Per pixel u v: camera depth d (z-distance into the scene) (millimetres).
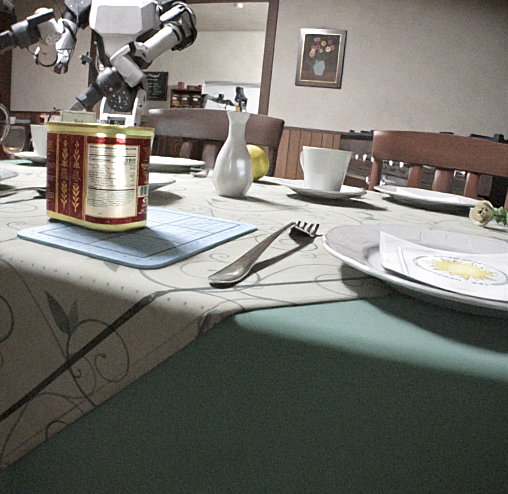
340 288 267
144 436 241
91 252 279
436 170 1096
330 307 237
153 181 602
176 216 426
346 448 205
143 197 349
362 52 3488
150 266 267
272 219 477
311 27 3580
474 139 1045
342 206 642
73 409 264
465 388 184
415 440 195
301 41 3610
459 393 185
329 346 203
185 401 229
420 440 194
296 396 210
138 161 336
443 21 3224
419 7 3261
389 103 3505
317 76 3633
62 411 269
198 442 228
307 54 3621
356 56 3511
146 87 1957
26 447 287
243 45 6629
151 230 357
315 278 282
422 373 189
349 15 3456
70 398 264
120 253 284
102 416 255
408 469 198
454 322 230
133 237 329
